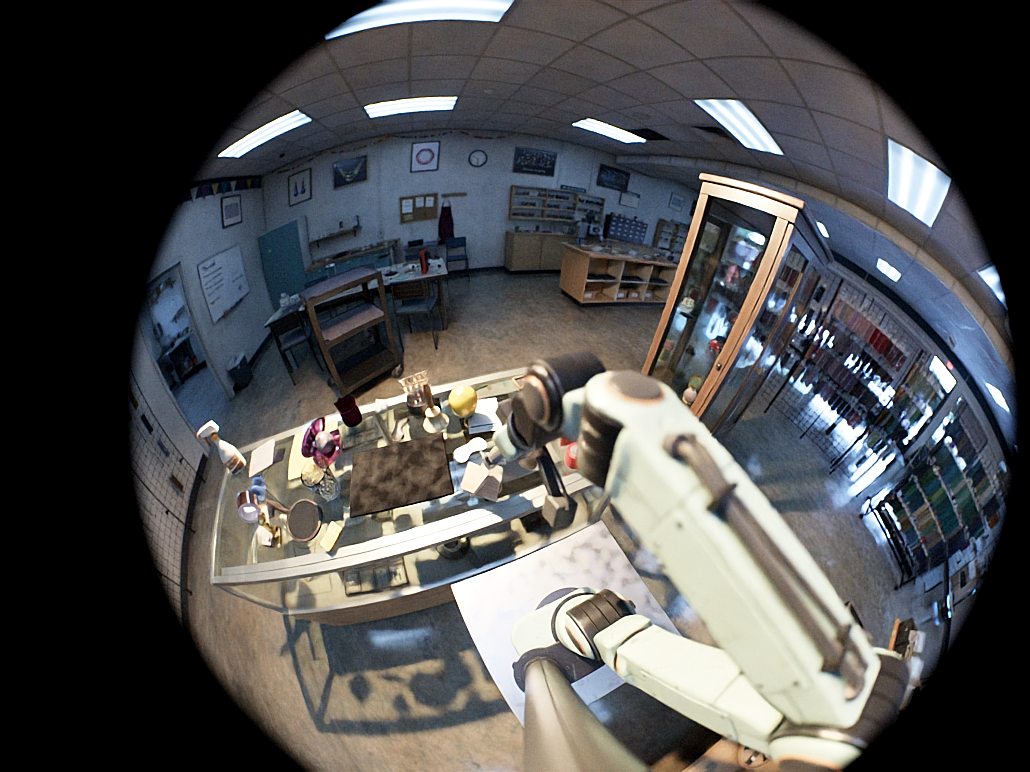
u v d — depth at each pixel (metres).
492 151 3.142
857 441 1.842
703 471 0.084
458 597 0.456
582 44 0.574
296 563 0.326
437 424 0.701
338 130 1.079
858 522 1.618
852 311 1.540
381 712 0.446
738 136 1.445
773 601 0.055
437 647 0.849
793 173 1.569
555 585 0.519
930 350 1.833
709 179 0.590
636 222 5.416
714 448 0.104
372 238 3.185
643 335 3.590
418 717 0.511
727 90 0.722
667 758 0.450
